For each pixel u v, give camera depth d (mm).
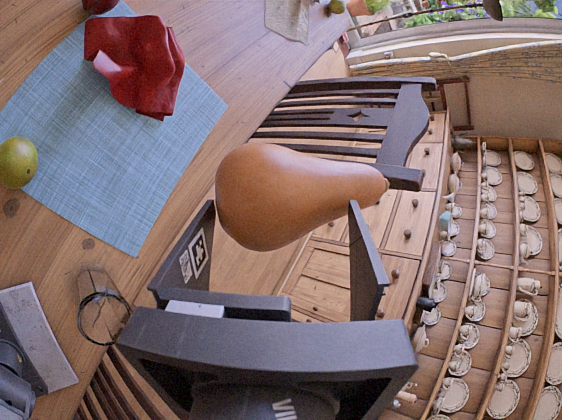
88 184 316
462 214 1762
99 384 380
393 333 70
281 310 86
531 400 672
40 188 258
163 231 423
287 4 584
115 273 359
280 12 568
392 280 1371
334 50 2100
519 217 1300
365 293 106
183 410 96
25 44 190
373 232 1652
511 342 990
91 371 312
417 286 1238
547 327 868
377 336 70
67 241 296
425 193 1605
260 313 88
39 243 261
